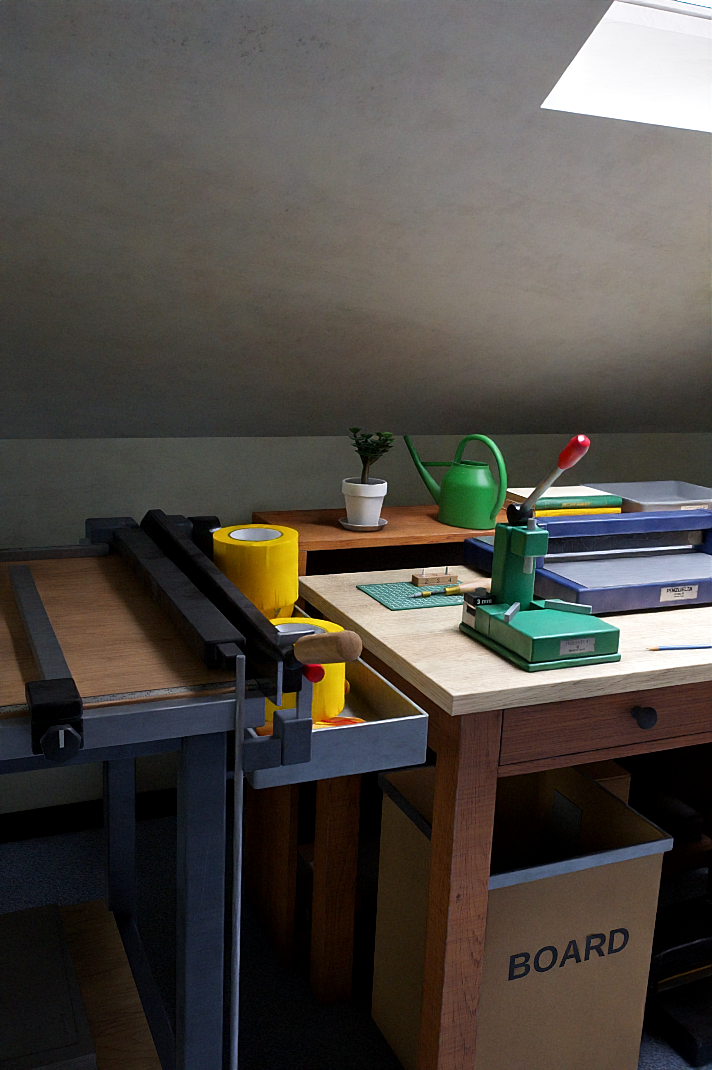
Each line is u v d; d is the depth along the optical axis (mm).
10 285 1729
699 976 1969
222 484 2485
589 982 1623
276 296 1916
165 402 2234
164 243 1699
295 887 1987
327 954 1900
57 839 2479
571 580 1657
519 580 1527
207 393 2231
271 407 2355
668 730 1504
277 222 1702
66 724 982
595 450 2915
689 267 2104
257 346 2079
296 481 2562
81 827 2522
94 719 1029
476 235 1848
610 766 2334
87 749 1106
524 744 1399
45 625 1233
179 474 2436
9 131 1398
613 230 1918
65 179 1509
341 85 1433
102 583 1500
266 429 2464
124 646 1229
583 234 1911
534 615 1468
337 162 1587
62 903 2217
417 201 1720
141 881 2315
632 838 1708
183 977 1216
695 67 1743
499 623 1444
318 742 1170
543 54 1450
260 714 1104
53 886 2280
